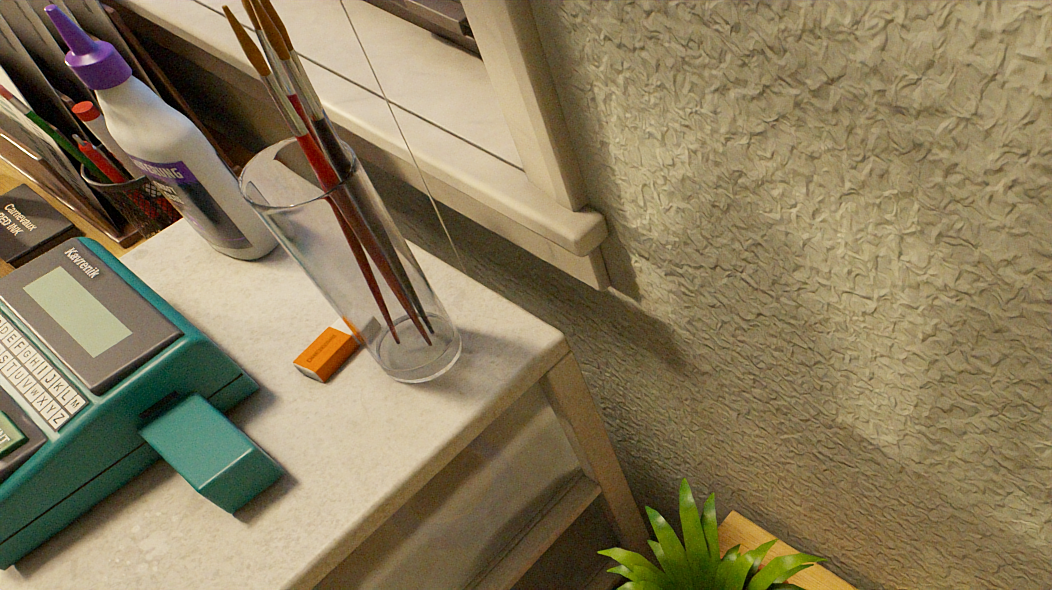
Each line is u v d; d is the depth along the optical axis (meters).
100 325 0.458
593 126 0.446
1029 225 0.316
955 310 0.380
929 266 0.368
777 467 0.654
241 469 0.448
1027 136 0.287
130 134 0.486
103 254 0.498
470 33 0.597
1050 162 0.289
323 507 0.466
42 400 0.442
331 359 0.513
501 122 0.559
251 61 0.330
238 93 0.764
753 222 0.424
